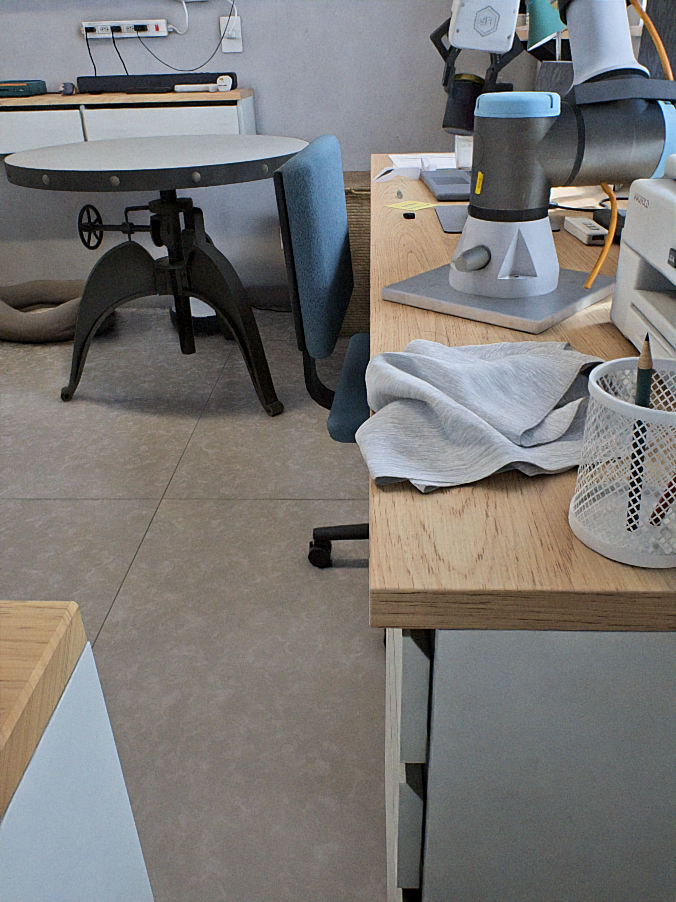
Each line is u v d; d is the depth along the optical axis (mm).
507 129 765
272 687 1335
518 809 495
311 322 1187
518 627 418
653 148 794
